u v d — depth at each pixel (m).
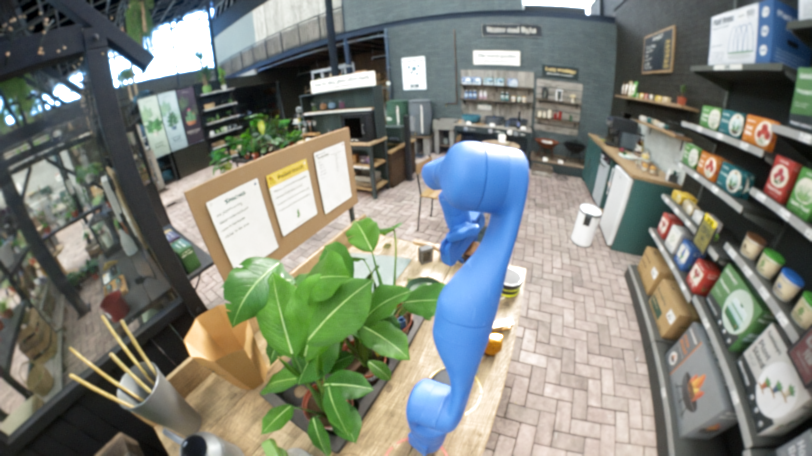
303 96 3.844
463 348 0.326
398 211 3.470
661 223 1.489
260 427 0.568
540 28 3.740
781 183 0.348
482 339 0.326
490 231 0.340
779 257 0.363
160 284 0.912
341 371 0.483
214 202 0.702
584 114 4.117
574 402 1.094
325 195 1.177
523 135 4.485
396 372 0.750
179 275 0.759
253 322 0.883
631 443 0.747
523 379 1.323
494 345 0.725
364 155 3.758
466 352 0.327
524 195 0.287
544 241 2.588
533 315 1.762
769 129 0.391
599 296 1.776
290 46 6.905
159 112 5.485
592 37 3.303
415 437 0.459
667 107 1.785
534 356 1.451
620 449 0.748
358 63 9.245
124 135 0.512
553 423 1.023
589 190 3.453
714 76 0.819
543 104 4.474
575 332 1.536
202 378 0.676
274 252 0.967
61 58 0.277
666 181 1.677
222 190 0.723
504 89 4.744
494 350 0.738
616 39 3.057
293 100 10.112
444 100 5.544
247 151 4.881
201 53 5.728
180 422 0.460
